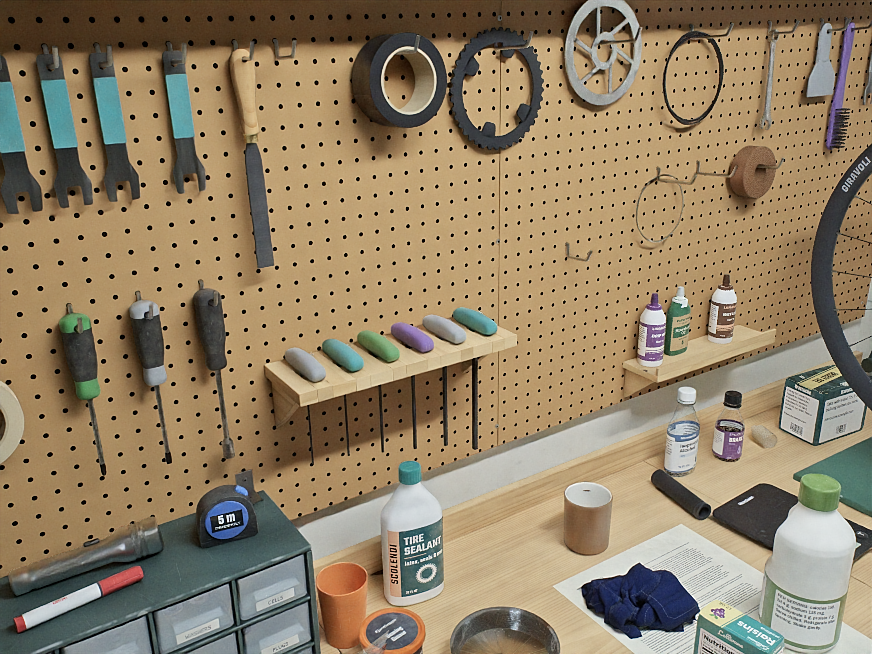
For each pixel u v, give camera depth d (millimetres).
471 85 1151
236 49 943
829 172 1692
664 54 1340
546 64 1213
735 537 1394
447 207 1189
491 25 1141
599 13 1228
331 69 1030
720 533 1405
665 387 1639
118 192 932
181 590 947
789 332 1785
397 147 1114
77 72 875
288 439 1152
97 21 871
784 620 1135
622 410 1585
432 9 1084
